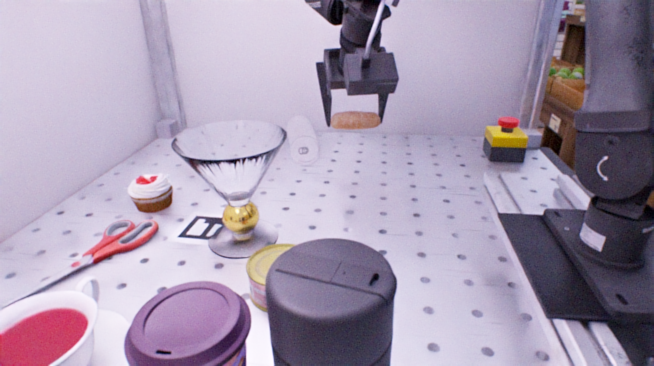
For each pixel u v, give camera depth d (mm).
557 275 406
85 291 459
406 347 384
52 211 630
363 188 692
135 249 535
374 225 584
